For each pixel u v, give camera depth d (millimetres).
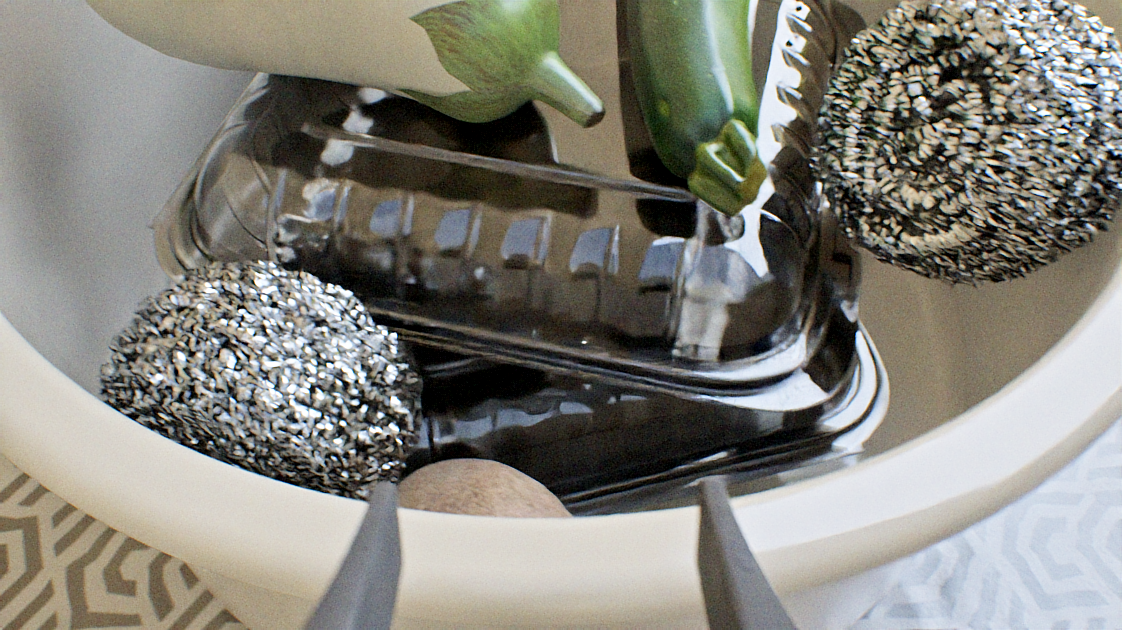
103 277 381
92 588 355
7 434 204
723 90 268
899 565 298
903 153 273
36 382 211
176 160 434
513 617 183
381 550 145
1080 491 379
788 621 127
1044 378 211
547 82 279
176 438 265
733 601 132
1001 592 353
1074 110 243
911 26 268
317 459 254
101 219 383
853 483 195
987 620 347
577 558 185
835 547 187
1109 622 346
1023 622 346
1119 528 369
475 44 266
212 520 190
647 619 185
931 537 192
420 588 183
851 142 285
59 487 199
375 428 262
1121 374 212
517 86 279
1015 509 374
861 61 288
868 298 434
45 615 349
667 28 282
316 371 255
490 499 264
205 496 193
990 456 199
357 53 278
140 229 415
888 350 416
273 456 270
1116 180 256
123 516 194
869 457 383
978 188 254
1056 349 217
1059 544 365
